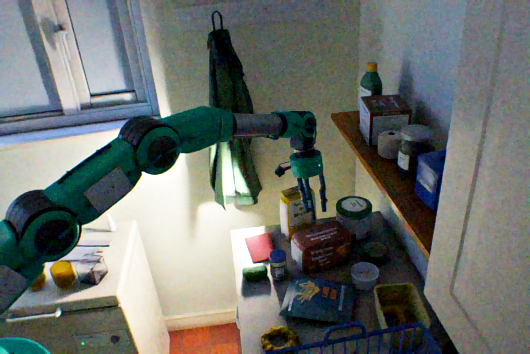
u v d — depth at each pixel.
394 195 1.035
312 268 1.463
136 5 1.684
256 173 1.906
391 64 1.468
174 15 1.630
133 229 1.883
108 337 1.620
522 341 0.409
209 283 2.321
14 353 0.945
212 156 1.770
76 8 1.698
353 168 2.074
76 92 1.836
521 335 0.410
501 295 0.438
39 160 1.850
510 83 0.383
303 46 1.753
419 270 1.428
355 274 1.442
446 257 0.560
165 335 2.252
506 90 0.391
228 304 2.417
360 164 1.987
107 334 1.612
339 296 1.299
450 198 0.531
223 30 1.565
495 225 0.436
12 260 0.785
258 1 1.627
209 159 1.807
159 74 1.736
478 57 0.431
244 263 1.541
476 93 0.444
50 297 1.535
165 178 1.974
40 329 1.565
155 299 2.134
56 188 0.860
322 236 1.460
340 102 1.896
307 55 1.773
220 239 2.184
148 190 1.993
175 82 1.760
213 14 1.555
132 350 1.678
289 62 1.779
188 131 0.987
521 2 0.354
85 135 1.802
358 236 1.575
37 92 1.836
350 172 2.083
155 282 2.272
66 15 1.686
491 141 0.428
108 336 1.618
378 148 1.200
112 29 1.757
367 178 1.908
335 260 1.487
